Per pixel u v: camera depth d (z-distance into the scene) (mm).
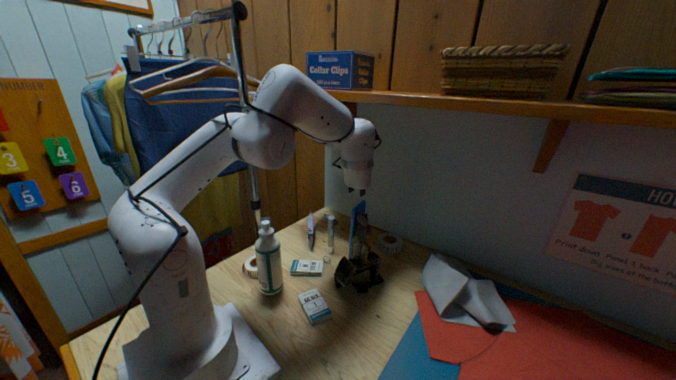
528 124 551
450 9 593
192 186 428
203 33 1201
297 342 490
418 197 758
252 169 759
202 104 874
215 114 912
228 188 1159
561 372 428
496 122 585
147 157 788
